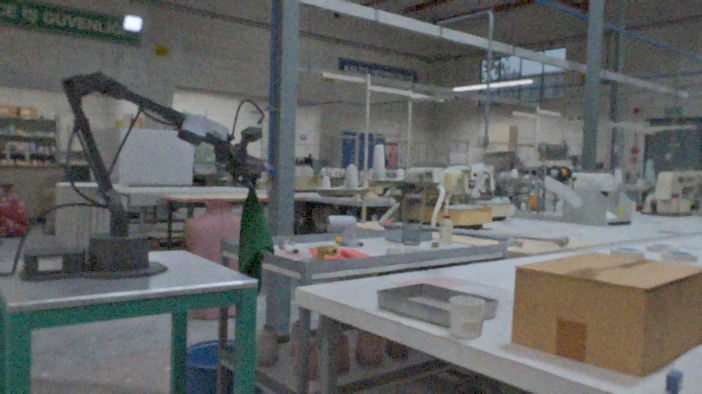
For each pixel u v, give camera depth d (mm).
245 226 1576
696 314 959
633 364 811
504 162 12208
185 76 10186
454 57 13648
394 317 1091
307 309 1374
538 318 917
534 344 922
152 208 9947
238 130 14225
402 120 13617
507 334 1001
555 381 809
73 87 1235
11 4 8427
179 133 1340
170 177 8067
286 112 2395
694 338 959
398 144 13557
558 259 1033
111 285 1164
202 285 1193
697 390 765
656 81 10151
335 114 12345
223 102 13927
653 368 834
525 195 7163
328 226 1865
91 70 9197
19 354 1003
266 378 1505
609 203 3084
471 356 926
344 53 12404
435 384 2819
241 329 1249
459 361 945
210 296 1204
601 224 2984
